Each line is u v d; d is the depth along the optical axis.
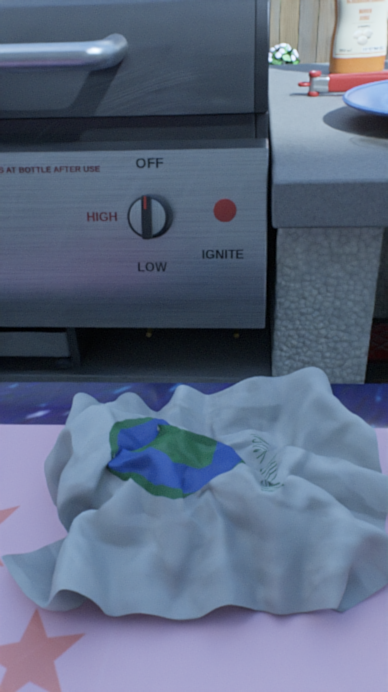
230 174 0.590
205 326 0.643
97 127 0.620
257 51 0.568
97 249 0.618
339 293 0.632
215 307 0.631
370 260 0.611
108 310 0.643
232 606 0.347
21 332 0.686
